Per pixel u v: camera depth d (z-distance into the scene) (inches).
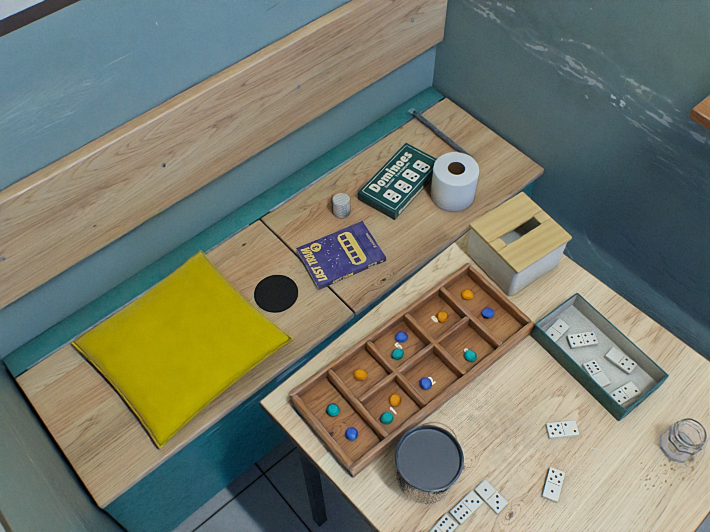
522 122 70.35
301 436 44.52
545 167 71.47
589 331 48.46
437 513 41.82
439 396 44.46
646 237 66.00
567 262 51.82
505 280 49.30
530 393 46.05
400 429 43.26
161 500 60.86
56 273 55.94
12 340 59.25
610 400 44.35
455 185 64.83
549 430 44.29
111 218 56.18
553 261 50.24
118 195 55.10
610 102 60.28
